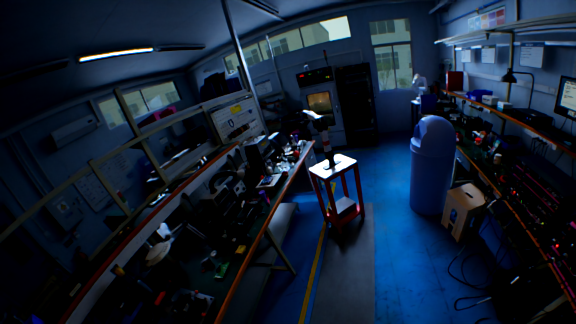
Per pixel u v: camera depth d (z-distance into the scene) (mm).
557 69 839
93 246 1881
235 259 1019
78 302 357
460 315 1122
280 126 4012
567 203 606
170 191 985
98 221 2030
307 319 1368
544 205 719
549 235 735
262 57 3643
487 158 1444
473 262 1431
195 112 1325
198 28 2067
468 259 1469
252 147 1842
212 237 1226
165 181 1103
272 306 1504
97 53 1070
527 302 834
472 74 2165
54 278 996
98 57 1113
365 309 1354
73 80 1144
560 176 678
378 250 1804
